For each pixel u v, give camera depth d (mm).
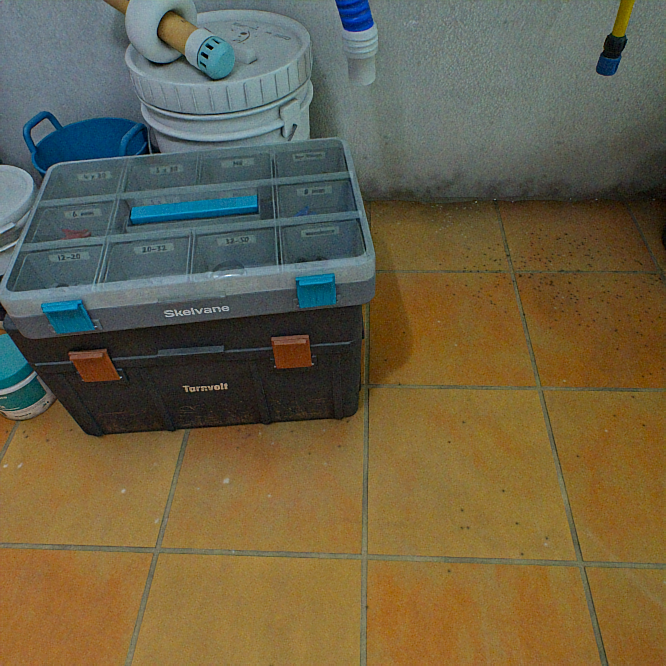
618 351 1123
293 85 1010
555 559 862
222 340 854
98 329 785
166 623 822
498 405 1049
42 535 916
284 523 915
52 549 902
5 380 982
